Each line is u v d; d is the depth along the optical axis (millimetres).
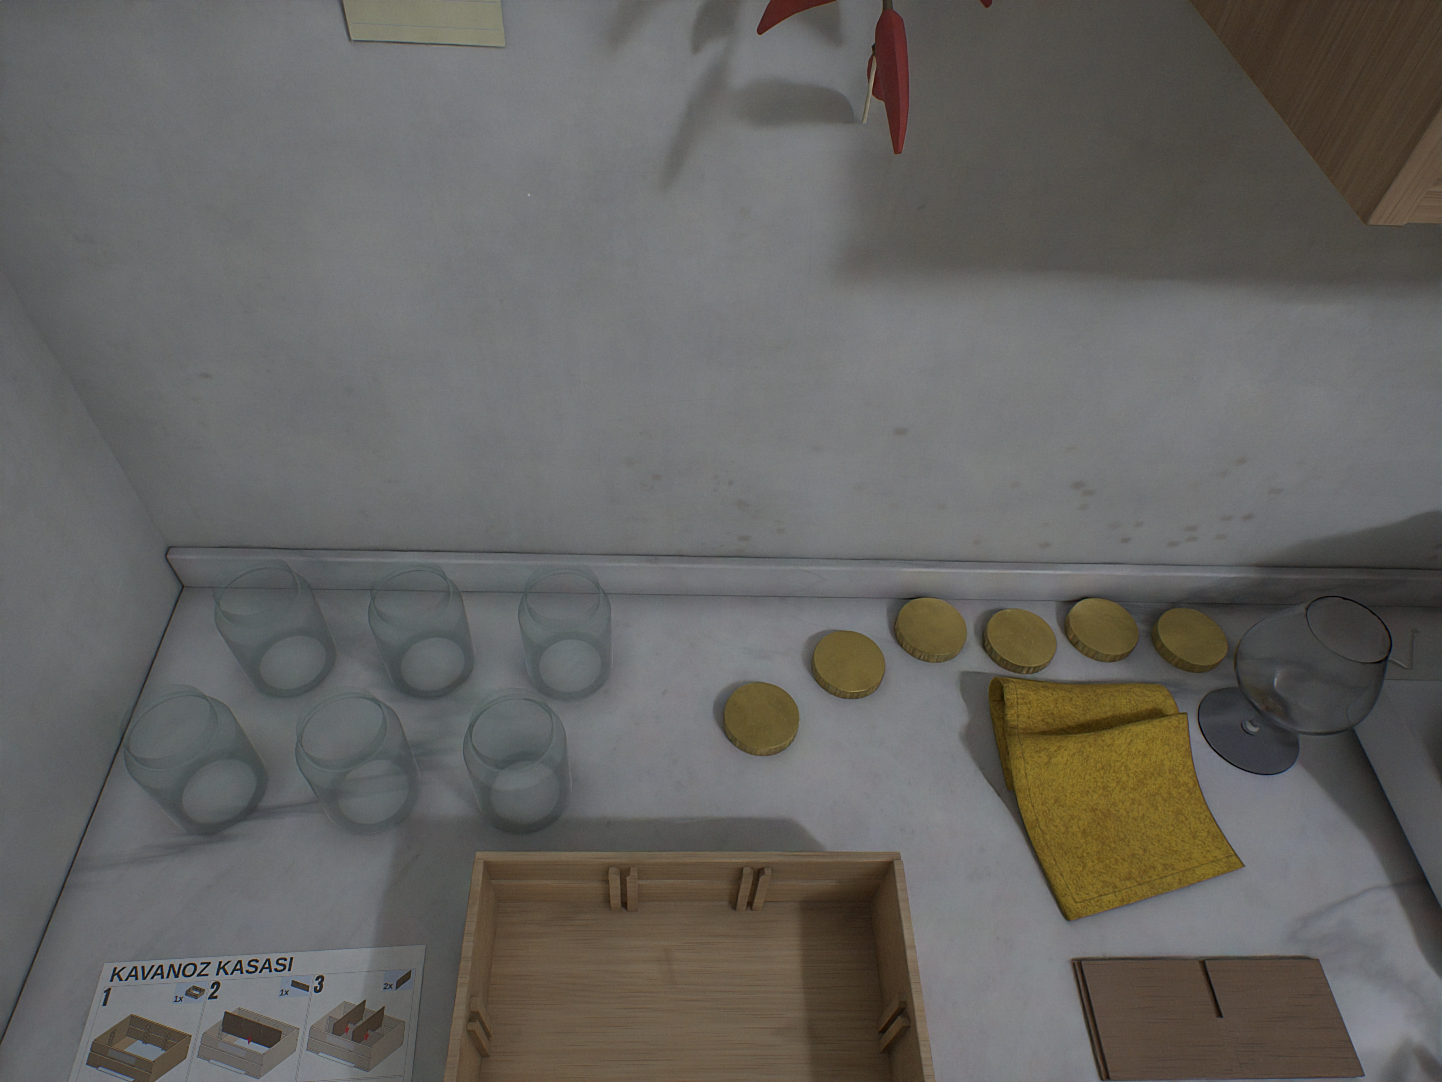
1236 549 978
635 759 875
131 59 584
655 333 752
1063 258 707
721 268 708
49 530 755
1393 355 785
